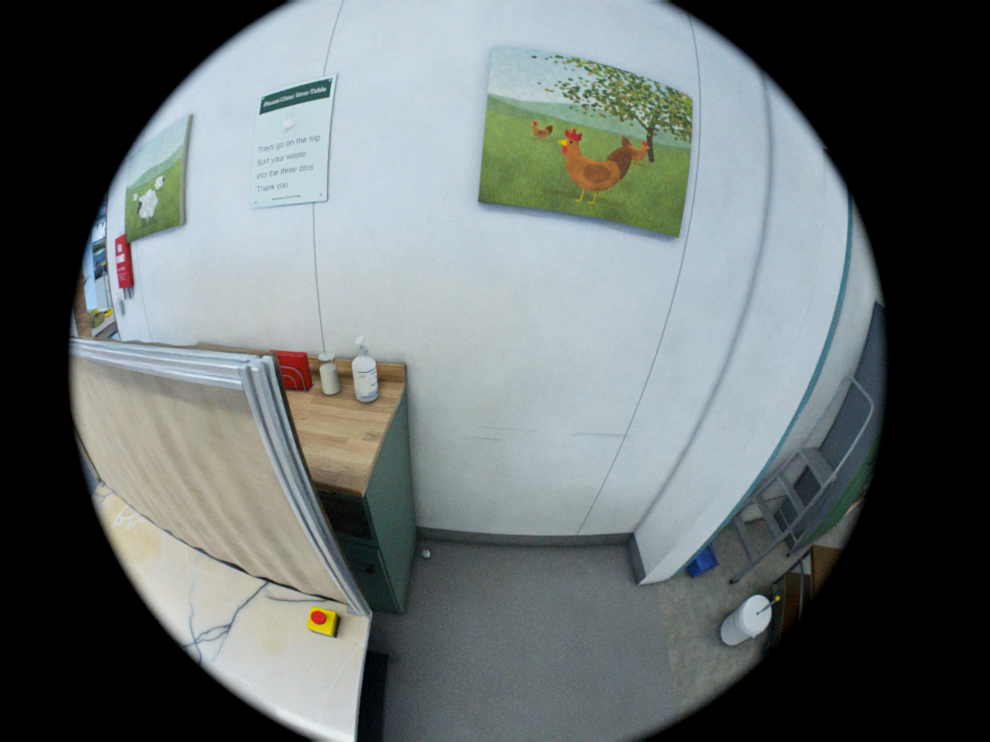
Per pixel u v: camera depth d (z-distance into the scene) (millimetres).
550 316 996
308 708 357
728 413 1002
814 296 588
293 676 434
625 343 1028
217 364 286
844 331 905
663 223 802
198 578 572
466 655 1054
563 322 1004
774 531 1130
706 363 1048
